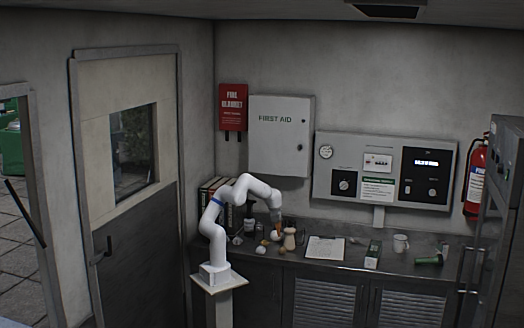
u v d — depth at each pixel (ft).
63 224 5.432
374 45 8.331
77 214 5.683
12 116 28.613
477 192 7.885
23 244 15.485
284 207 9.703
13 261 14.205
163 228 7.971
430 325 7.941
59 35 5.020
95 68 5.766
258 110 8.819
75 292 5.730
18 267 13.835
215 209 7.647
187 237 8.942
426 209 8.525
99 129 5.996
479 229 6.842
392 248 8.719
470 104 8.059
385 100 8.528
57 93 5.117
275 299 8.736
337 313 8.438
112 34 6.002
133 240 7.049
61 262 5.435
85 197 5.755
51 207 5.201
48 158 5.085
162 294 8.118
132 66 6.587
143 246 7.358
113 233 6.507
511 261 5.216
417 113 8.404
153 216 7.598
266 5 5.262
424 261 8.051
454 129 8.262
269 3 4.960
